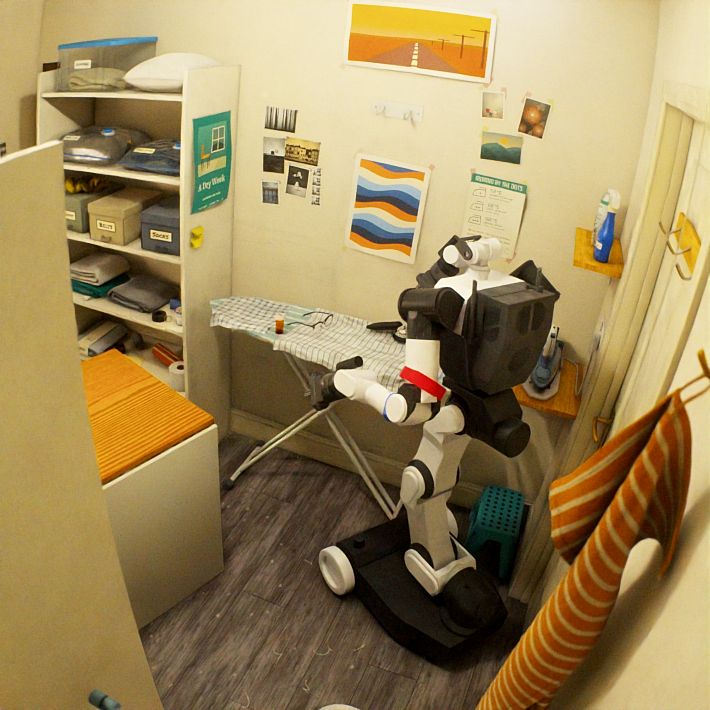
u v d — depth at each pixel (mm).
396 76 2114
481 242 1704
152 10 2300
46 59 2600
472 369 1707
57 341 721
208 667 1990
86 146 2350
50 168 622
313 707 1898
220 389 2970
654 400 952
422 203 2301
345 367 1874
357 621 2254
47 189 629
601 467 680
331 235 2509
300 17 2123
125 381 2138
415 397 1585
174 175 2263
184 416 2007
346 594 2367
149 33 2359
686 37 1145
